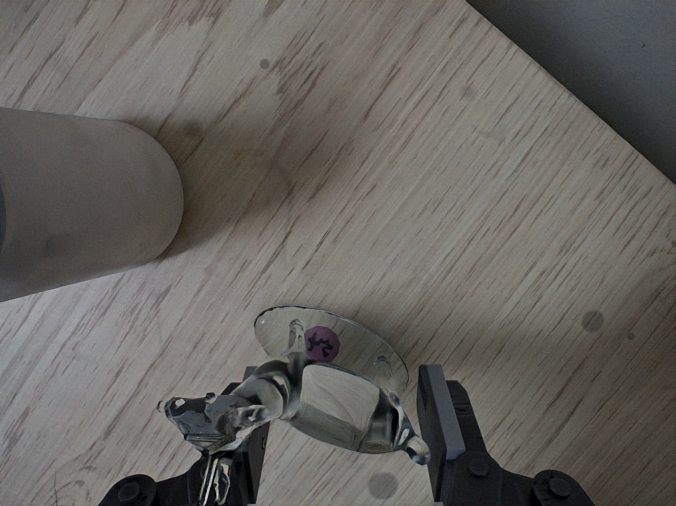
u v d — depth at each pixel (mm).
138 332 186
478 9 302
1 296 99
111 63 171
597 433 201
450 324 191
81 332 185
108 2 168
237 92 174
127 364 188
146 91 173
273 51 173
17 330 184
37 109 172
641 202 187
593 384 198
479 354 194
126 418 191
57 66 170
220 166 178
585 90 301
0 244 87
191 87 173
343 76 175
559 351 195
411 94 177
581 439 202
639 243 189
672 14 199
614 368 197
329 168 180
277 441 196
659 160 314
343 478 199
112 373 188
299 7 171
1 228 86
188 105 174
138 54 171
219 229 181
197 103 174
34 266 99
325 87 175
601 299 192
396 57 175
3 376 187
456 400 143
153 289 184
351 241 184
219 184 179
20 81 170
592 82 287
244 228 182
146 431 193
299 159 179
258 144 177
